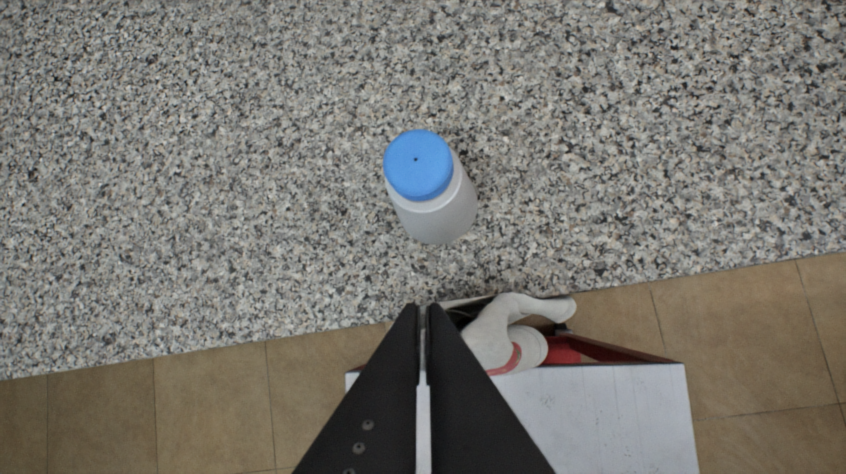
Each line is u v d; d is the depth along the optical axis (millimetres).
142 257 384
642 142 338
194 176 389
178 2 422
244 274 368
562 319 386
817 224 312
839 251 308
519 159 350
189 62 409
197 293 371
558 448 440
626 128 342
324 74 387
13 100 431
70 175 408
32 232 404
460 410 108
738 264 315
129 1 430
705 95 337
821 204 314
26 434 1308
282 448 1194
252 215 375
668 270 321
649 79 345
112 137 408
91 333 380
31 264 399
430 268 346
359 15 391
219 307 367
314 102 384
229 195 382
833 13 333
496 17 372
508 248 340
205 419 1238
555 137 349
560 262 333
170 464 1232
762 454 1033
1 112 431
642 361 471
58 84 426
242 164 384
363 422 104
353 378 481
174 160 395
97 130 412
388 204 360
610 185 337
